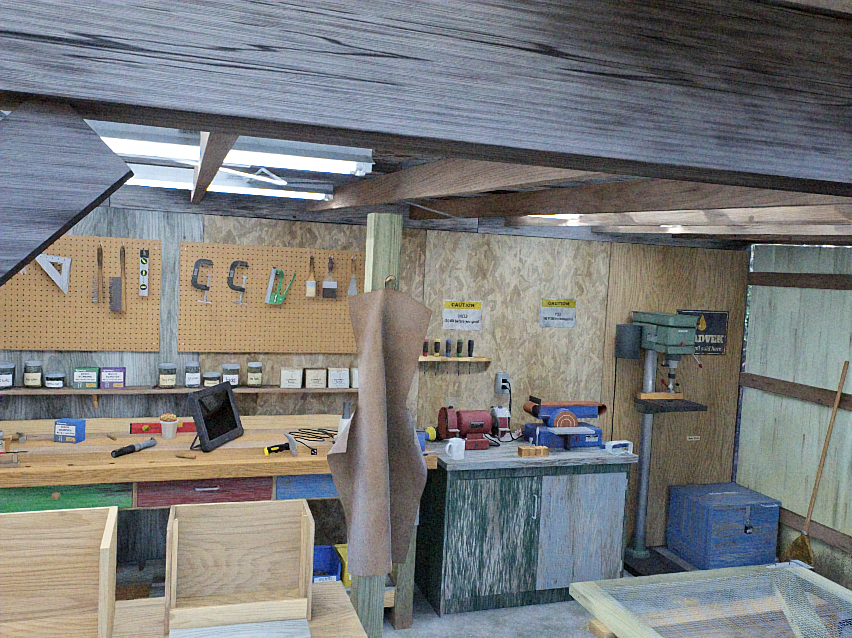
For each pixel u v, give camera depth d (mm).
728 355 4923
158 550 3862
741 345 4950
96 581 1976
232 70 482
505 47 540
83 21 452
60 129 470
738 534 4490
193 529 2088
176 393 3825
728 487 4828
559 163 615
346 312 4052
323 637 1934
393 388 2227
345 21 502
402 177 2214
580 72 561
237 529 2123
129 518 3803
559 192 2505
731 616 2278
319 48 498
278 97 492
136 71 464
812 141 636
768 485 4751
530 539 3878
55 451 3292
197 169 1911
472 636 3575
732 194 1714
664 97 586
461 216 3336
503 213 2941
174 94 472
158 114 490
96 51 456
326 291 3948
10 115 461
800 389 4479
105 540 1749
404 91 519
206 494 3309
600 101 569
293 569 2179
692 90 594
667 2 580
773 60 617
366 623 2269
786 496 4610
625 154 580
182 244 3753
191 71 474
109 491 3178
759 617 2285
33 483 2991
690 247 4758
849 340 4206
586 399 4606
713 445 4945
